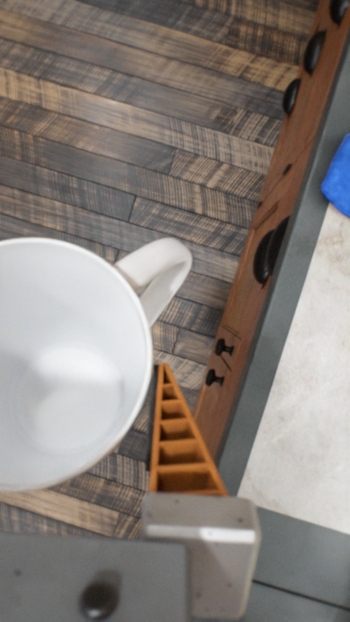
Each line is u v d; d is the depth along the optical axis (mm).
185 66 1421
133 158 1431
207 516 105
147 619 79
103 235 1437
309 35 1295
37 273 194
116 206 1435
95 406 247
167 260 190
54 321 230
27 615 78
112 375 250
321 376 518
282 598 525
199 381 1439
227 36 1417
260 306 729
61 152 1435
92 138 1432
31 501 1459
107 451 151
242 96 1419
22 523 1461
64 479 148
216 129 1423
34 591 82
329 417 519
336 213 514
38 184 1439
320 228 516
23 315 218
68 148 1435
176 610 81
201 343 1437
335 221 515
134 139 1430
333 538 522
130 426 154
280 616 525
